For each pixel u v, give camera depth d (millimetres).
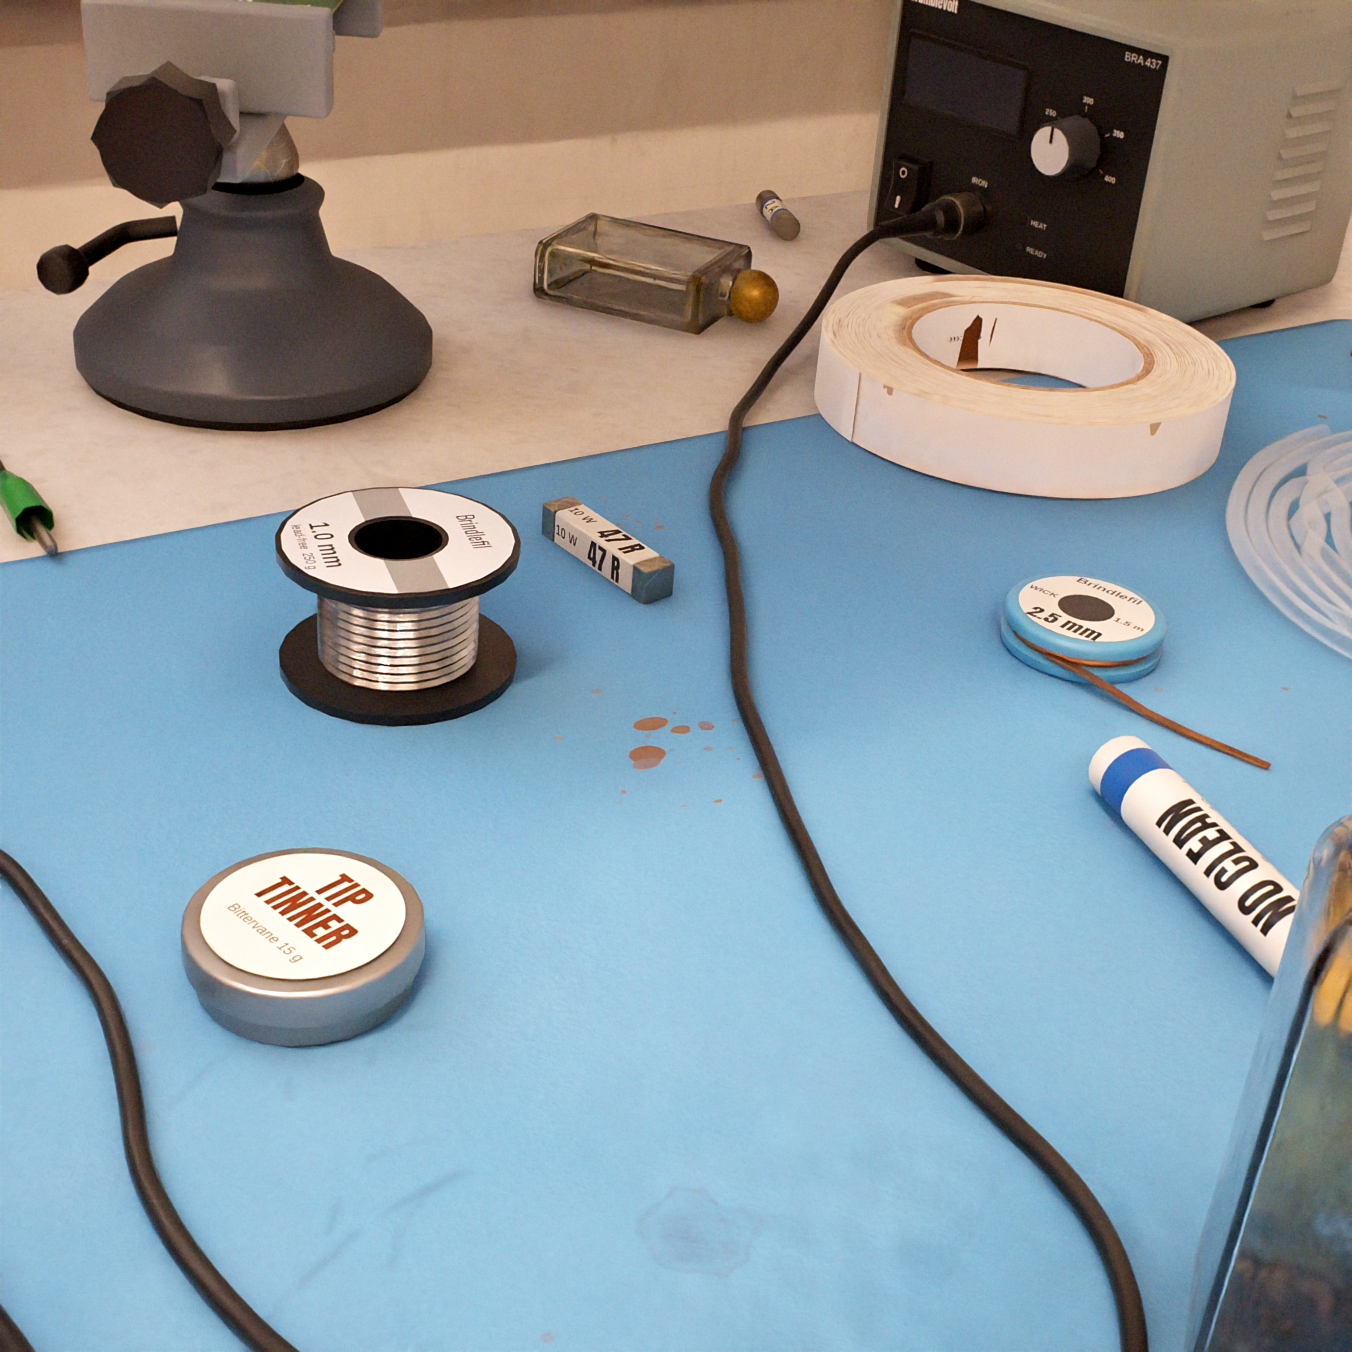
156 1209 313
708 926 393
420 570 444
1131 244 673
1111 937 399
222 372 586
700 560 534
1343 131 716
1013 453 579
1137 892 413
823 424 624
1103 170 674
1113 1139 348
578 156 1247
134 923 381
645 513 558
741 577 527
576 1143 338
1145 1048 370
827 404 623
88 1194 320
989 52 699
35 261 1094
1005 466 582
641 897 400
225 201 593
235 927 359
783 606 514
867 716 468
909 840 424
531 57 1197
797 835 416
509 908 394
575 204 1262
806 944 390
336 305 610
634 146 1265
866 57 1330
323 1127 337
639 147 1268
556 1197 326
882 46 1333
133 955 373
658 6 1227
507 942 384
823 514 565
